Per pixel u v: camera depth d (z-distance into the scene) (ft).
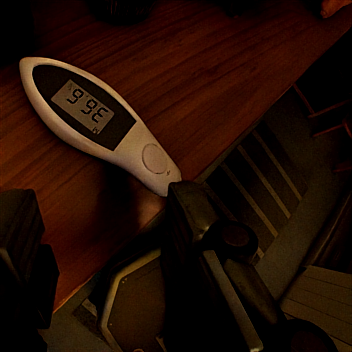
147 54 0.653
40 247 0.278
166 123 0.649
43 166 0.520
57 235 0.514
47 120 0.425
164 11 0.695
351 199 5.021
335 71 4.107
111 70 0.608
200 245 0.228
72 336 2.931
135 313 2.484
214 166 4.089
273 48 0.862
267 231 4.327
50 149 0.530
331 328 2.991
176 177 0.548
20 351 0.176
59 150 0.538
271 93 0.818
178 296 0.278
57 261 0.506
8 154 0.492
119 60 0.620
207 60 0.729
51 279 0.274
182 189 0.269
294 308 3.743
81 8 0.594
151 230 3.560
